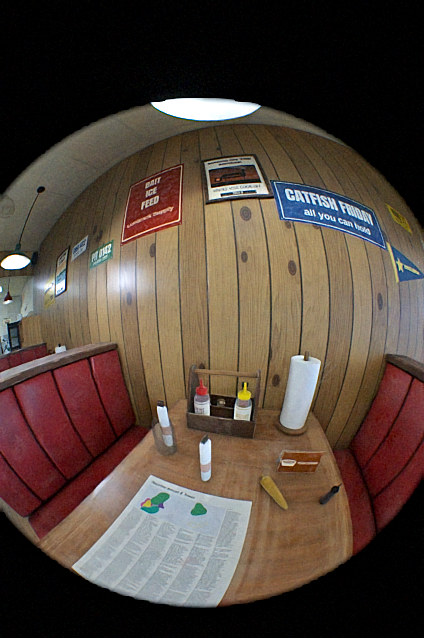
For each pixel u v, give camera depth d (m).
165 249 0.653
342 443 0.569
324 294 0.480
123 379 0.927
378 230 0.213
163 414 0.433
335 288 0.452
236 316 0.634
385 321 0.363
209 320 0.677
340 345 0.500
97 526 0.139
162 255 0.666
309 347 0.558
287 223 0.443
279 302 0.560
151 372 0.863
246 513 0.224
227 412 0.601
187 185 0.506
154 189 0.557
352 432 0.535
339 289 0.445
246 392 0.509
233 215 0.508
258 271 0.554
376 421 0.366
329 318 0.496
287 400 0.507
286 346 0.593
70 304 1.037
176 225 0.598
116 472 0.339
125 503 0.240
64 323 1.144
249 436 0.502
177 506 0.256
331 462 0.295
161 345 0.793
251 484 0.313
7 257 0.361
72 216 0.831
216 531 0.183
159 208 0.592
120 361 0.936
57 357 0.540
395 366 0.310
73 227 0.850
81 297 0.954
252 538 0.149
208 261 0.608
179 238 0.616
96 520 0.156
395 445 0.170
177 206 0.563
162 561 0.091
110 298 0.842
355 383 0.497
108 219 0.707
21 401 0.300
